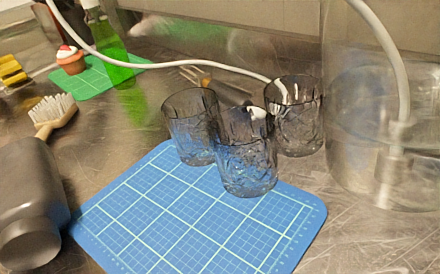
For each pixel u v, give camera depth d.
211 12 0.701
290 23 0.553
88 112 0.680
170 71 0.768
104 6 1.002
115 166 0.509
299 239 0.339
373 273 0.298
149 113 0.624
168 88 0.696
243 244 0.347
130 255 0.364
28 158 0.437
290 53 0.556
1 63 0.846
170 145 0.520
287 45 0.551
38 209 0.372
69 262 0.377
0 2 1.110
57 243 0.373
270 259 0.327
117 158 0.525
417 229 0.324
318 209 0.364
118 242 0.383
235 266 0.328
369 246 0.320
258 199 0.393
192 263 0.341
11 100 0.820
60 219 0.397
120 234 0.392
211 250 0.349
